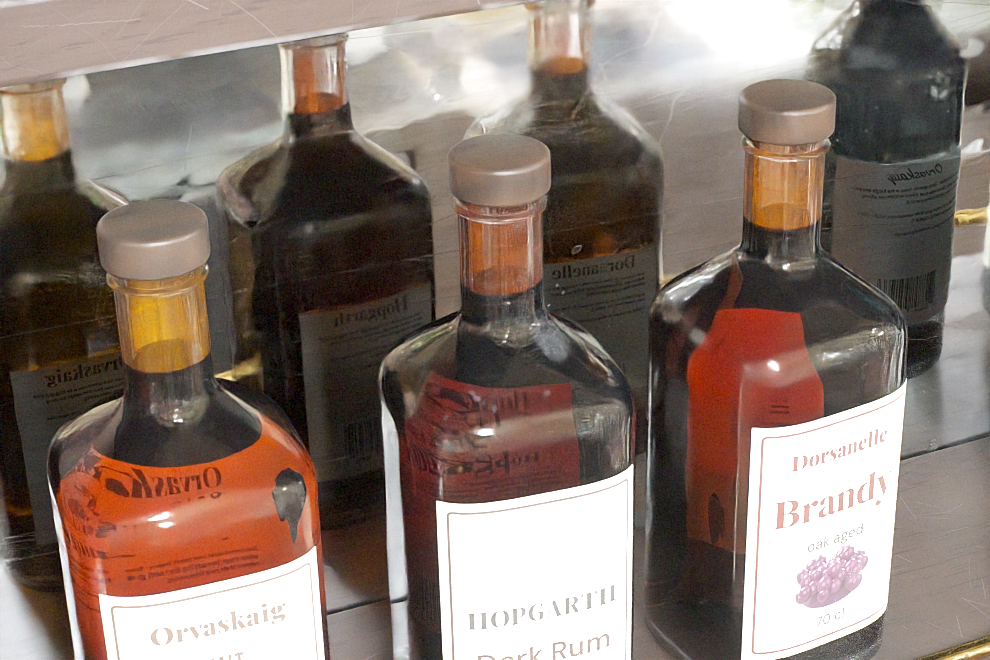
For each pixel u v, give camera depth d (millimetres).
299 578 660
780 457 733
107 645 649
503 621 709
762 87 726
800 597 767
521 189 664
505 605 706
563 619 717
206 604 647
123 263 618
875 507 769
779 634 771
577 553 706
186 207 638
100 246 624
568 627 720
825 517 755
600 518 703
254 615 656
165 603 641
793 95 718
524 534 695
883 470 763
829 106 710
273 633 662
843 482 752
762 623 767
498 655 716
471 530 690
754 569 756
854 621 789
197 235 623
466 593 702
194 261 625
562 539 701
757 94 719
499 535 692
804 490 744
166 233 619
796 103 710
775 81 731
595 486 696
